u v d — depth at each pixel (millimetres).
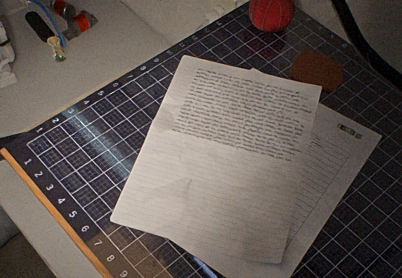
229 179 427
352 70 499
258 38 519
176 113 463
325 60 500
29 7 903
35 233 671
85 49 853
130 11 905
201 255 390
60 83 811
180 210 410
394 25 471
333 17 527
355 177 433
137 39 868
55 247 662
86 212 408
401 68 498
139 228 400
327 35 524
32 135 446
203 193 419
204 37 517
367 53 258
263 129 456
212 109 466
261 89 481
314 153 444
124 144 444
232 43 514
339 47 515
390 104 477
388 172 436
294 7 498
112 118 459
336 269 388
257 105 470
